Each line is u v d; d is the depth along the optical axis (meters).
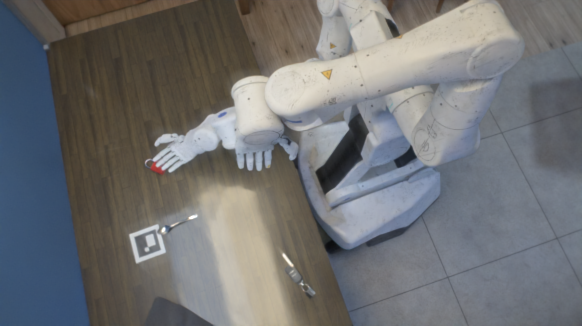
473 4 0.616
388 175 1.709
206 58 1.596
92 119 1.510
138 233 1.366
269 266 1.328
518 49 0.596
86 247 1.351
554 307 1.944
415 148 0.871
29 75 1.406
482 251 2.037
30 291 1.027
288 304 1.288
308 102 0.627
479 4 0.615
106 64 1.590
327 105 0.640
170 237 1.361
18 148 1.189
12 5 1.397
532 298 1.959
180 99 1.536
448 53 0.595
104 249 1.349
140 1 2.520
